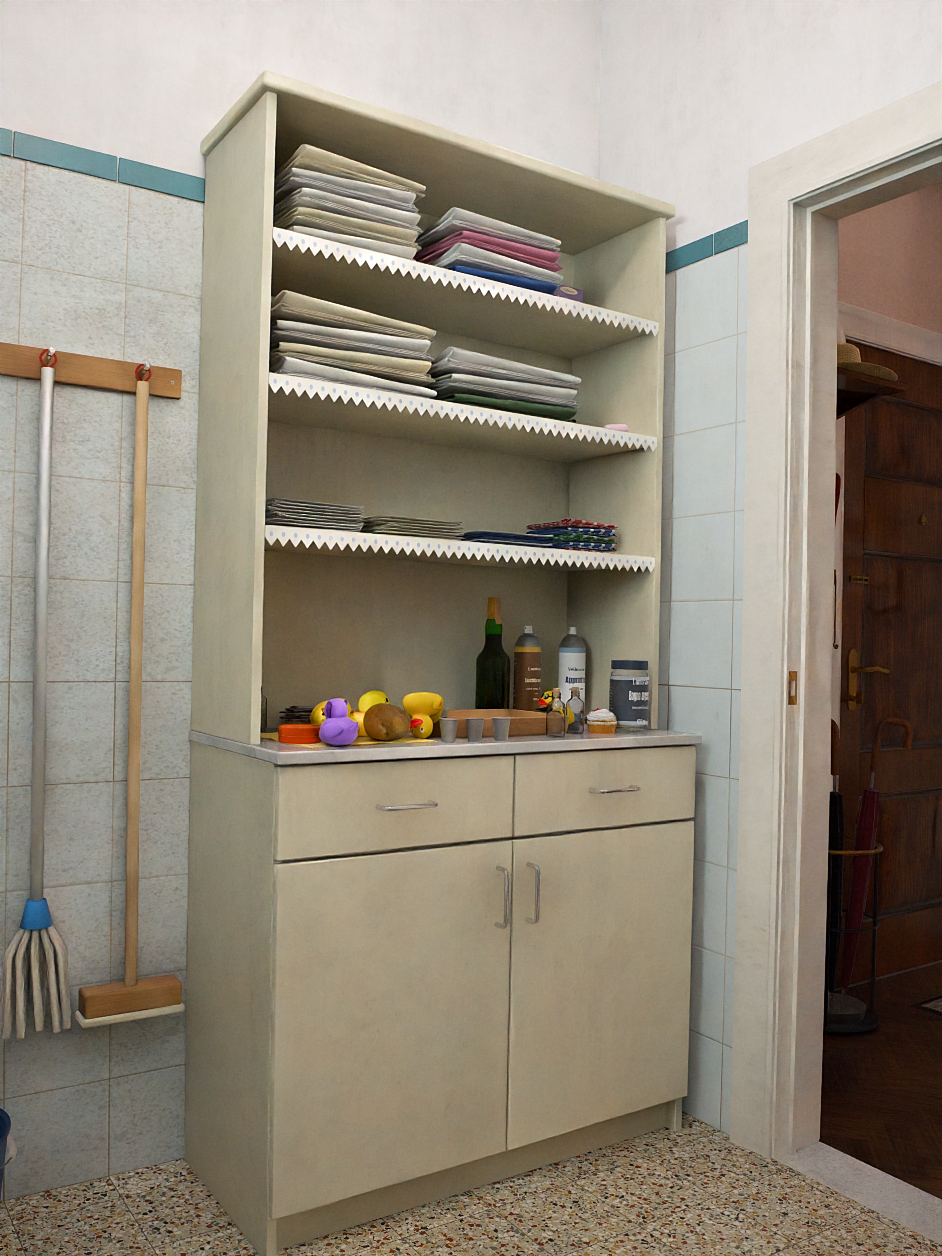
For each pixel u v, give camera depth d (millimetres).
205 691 2121
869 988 3392
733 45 2400
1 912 1994
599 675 2617
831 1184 2132
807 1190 2107
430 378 2148
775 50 2296
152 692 2152
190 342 2190
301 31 2320
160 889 2163
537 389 2293
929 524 3623
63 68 2042
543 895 2128
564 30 2729
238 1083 1939
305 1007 1841
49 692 2041
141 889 2142
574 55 2748
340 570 2372
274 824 1827
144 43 2129
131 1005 2045
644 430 2499
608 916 2224
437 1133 1993
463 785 2020
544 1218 1991
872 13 2087
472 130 2573
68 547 2059
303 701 2325
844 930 2970
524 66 2659
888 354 3492
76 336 2063
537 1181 2132
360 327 2068
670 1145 2297
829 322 2320
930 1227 1969
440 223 2242
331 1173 1870
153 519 2151
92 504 2084
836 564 3328
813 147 2186
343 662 2378
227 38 2226
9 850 2002
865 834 3064
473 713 2415
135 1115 2135
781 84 2281
